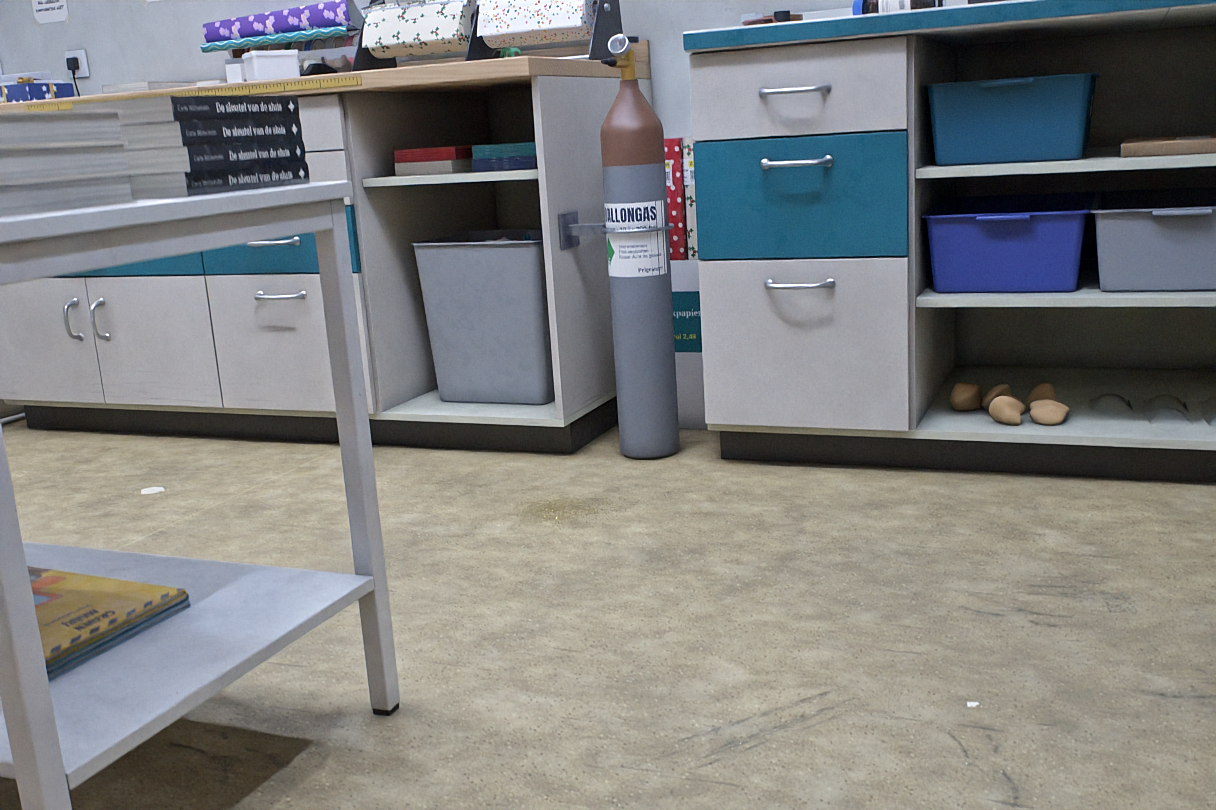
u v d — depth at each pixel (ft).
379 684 5.224
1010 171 7.532
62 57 12.958
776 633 5.840
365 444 5.009
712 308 8.395
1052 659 5.386
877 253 7.872
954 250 7.935
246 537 7.801
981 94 7.634
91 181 3.765
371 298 9.491
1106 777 4.430
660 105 10.558
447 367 9.783
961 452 8.212
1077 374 9.435
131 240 3.787
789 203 8.015
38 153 3.590
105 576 5.299
